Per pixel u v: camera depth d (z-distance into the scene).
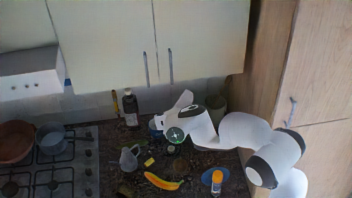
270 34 1.286
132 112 1.964
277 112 1.352
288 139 1.126
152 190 1.827
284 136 1.135
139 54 1.417
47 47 1.326
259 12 1.368
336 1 1.020
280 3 1.147
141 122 2.124
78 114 2.100
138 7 1.267
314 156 1.622
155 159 1.951
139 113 2.164
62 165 1.937
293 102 1.265
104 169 1.920
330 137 1.530
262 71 1.438
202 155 1.955
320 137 1.517
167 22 1.329
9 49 1.308
